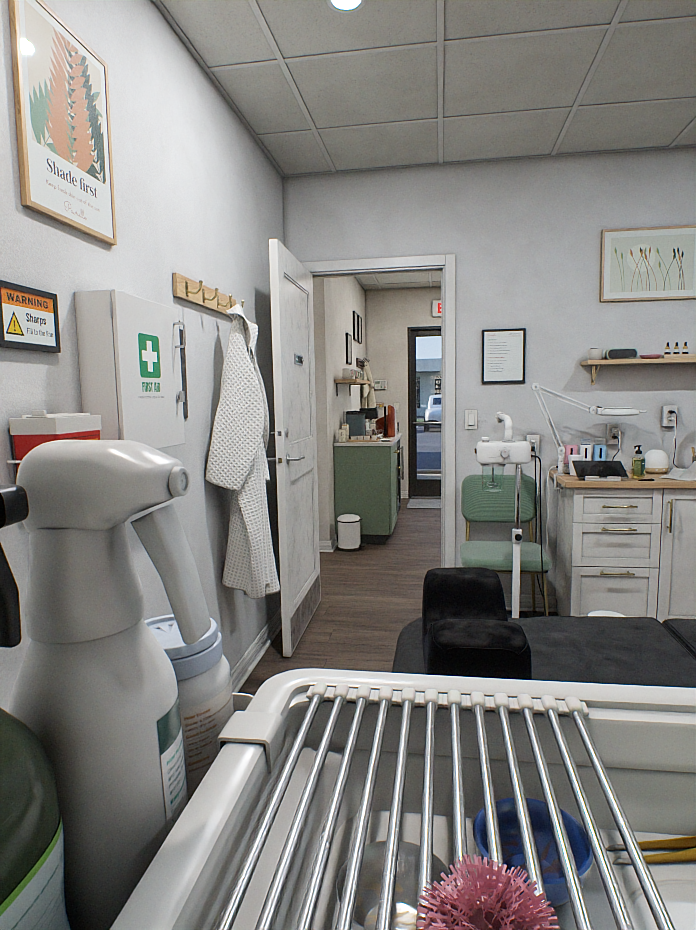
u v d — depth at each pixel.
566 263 3.219
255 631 2.916
